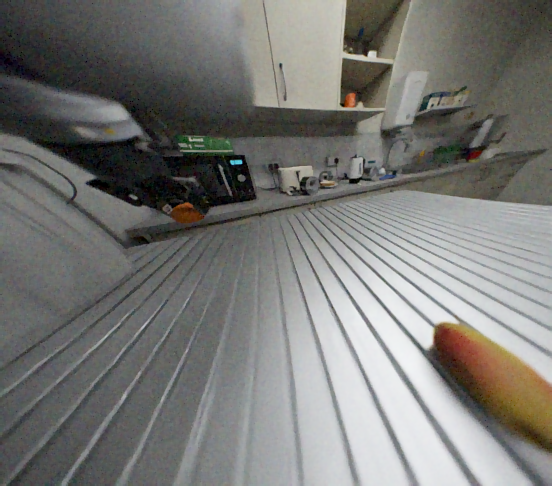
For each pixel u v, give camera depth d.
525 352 0.182
